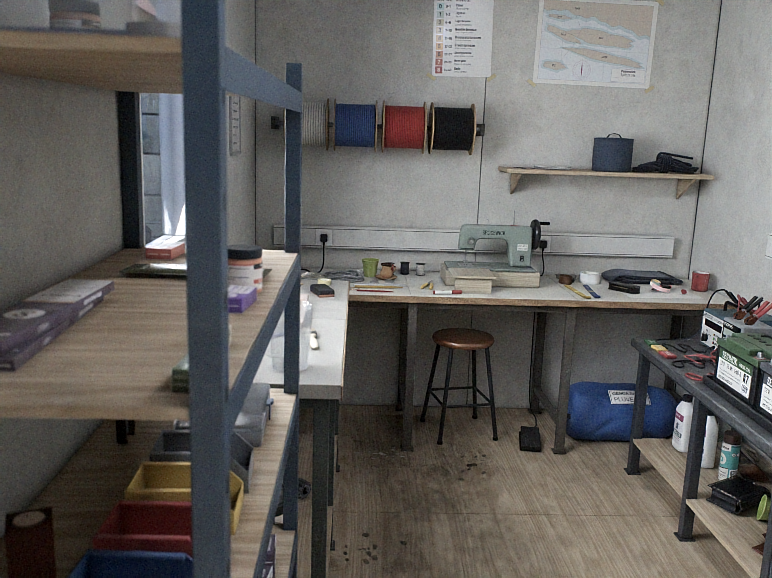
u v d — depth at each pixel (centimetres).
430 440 368.4
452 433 377.9
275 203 388.0
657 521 298.0
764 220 330.2
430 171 387.4
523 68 378.4
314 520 199.0
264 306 120.3
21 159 118.0
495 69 378.0
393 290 346.5
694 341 330.3
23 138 118.5
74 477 133.4
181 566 98.0
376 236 388.9
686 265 402.7
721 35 374.2
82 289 113.4
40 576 96.0
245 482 129.1
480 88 379.7
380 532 282.6
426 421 392.4
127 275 140.7
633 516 301.2
